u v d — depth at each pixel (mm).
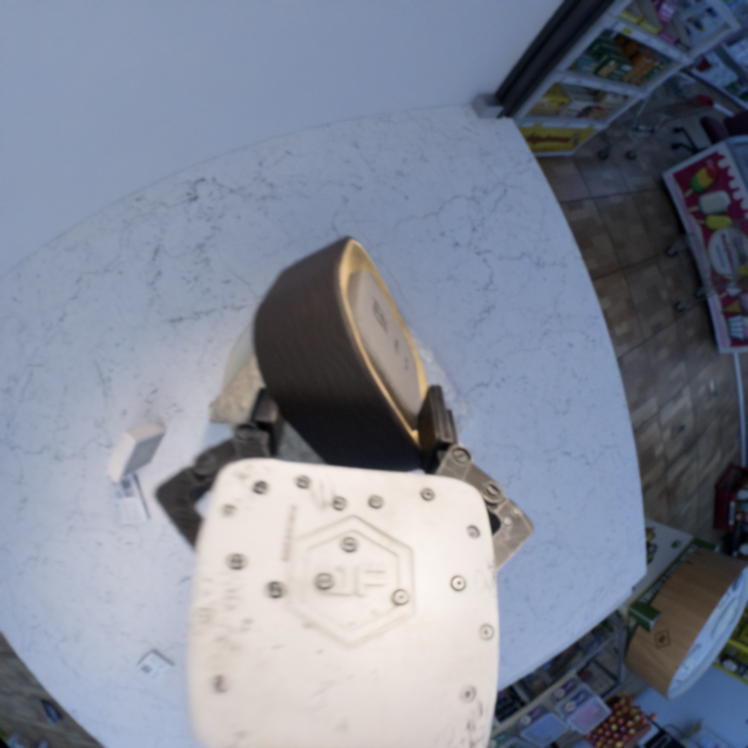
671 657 566
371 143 459
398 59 345
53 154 230
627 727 524
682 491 1708
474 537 105
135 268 390
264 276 426
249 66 277
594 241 1568
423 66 370
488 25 299
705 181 1390
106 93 208
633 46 695
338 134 450
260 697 57
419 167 473
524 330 496
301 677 63
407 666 69
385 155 463
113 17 131
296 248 435
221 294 414
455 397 416
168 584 382
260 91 325
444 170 480
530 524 131
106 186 340
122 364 384
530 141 1292
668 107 1053
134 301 390
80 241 370
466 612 83
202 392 407
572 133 1269
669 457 1666
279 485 107
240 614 73
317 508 103
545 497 498
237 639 68
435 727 56
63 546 346
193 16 178
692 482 1737
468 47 342
